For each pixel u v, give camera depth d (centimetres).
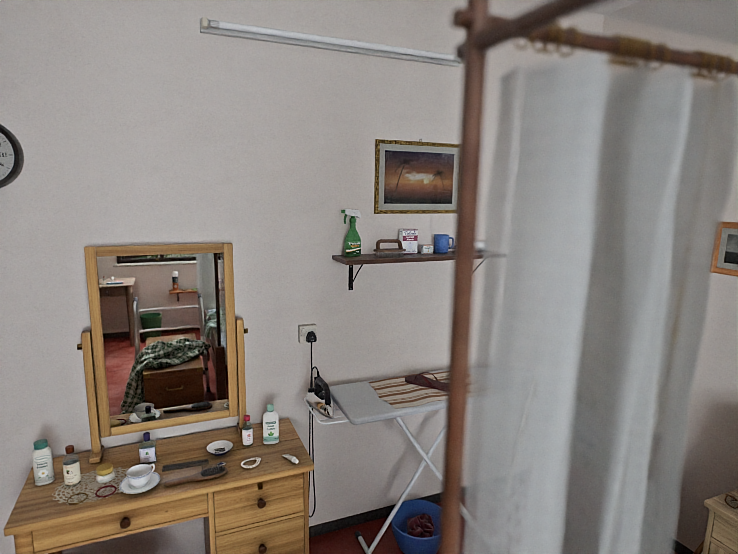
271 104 212.8
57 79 181.4
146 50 190.9
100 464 195.7
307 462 199.7
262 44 207.2
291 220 225.1
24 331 191.1
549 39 59.9
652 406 76.5
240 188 213.8
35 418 197.9
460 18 54.4
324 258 234.6
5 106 176.7
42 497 174.4
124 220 198.1
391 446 268.7
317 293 236.3
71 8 179.3
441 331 268.6
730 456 224.9
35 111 180.4
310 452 249.7
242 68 205.7
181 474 189.8
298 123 218.8
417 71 236.8
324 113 222.6
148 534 224.2
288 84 214.1
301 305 234.1
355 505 266.1
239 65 205.0
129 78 190.3
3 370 190.6
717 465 230.5
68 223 190.7
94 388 195.8
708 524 195.8
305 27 212.8
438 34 237.7
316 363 242.4
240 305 222.6
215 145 206.7
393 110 235.4
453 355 62.7
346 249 229.6
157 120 196.6
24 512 166.3
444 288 264.5
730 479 225.4
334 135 226.1
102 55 185.6
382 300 250.9
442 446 282.8
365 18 222.4
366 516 269.6
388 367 259.2
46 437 200.6
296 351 237.2
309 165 224.0
